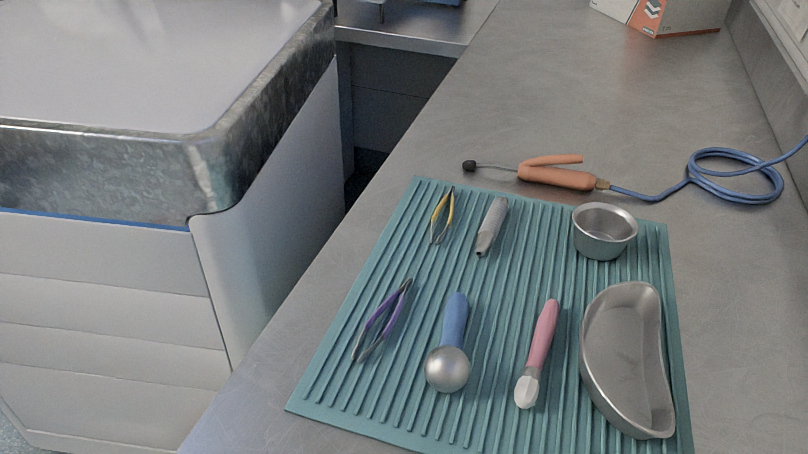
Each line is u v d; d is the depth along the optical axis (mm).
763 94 1079
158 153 724
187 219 812
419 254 688
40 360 1104
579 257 691
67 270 908
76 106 782
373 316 581
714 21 1415
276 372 545
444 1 1548
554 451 481
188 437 487
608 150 920
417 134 948
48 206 817
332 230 1460
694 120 1019
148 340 1010
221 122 756
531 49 1301
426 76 2119
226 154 753
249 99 817
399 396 521
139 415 1194
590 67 1218
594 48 1317
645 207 789
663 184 840
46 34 1014
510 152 907
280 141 966
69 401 1197
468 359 559
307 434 492
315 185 1235
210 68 905
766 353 580
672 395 527
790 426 511
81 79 857
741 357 574
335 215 1478
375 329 588
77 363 1091
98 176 765
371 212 763
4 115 754
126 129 733
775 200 812
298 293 633
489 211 724
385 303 597
